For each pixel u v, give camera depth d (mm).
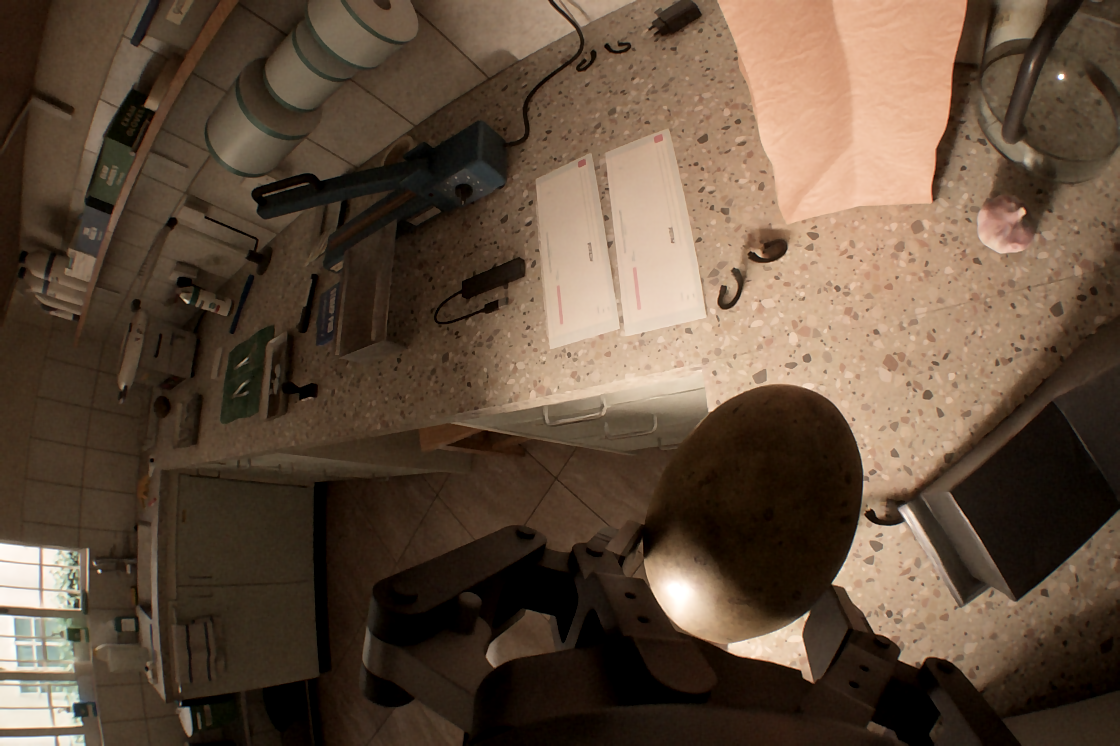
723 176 484
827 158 339
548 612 115
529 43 711
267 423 951
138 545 1652
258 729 1915
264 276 1170
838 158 350
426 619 75
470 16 647
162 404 1525
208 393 1265
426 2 610
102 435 1697
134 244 1091
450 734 1523
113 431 1752
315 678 2056
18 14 290
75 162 734
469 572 93
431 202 692
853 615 108
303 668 1823
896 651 86
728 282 457
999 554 193
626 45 613
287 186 648
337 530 2160
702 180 498
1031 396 261
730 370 437
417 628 73
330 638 2039
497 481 1679
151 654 1380
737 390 429
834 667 71
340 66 571
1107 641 180
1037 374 273
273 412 935
